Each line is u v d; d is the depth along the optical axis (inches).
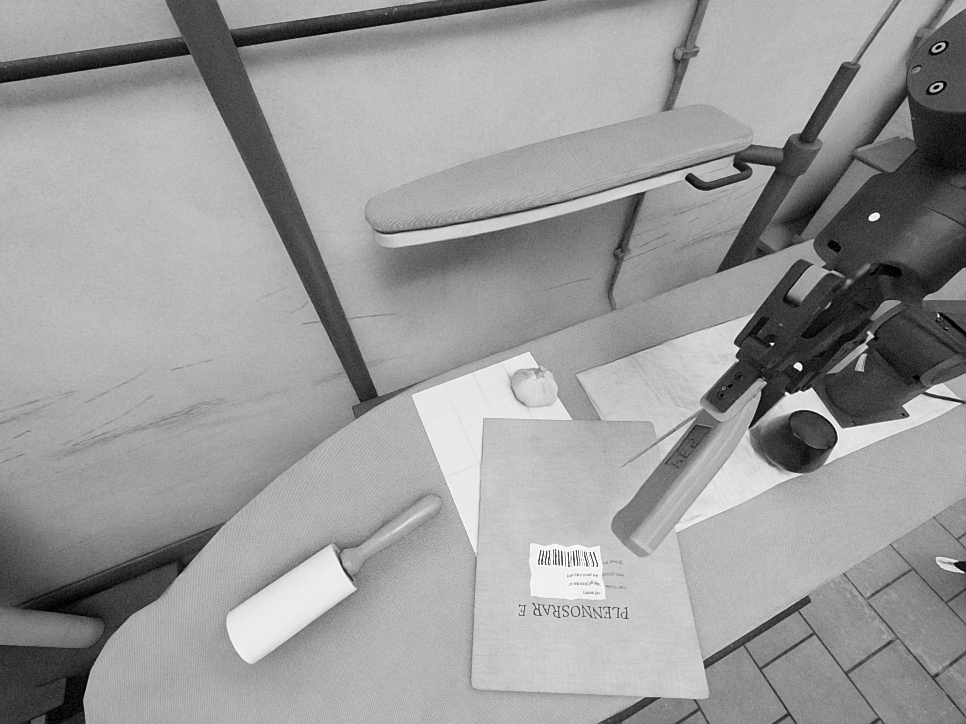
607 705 15.10
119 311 26.10
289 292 30.12
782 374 12.33
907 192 9.17
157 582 47.95
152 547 47.88
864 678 44.60
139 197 22.04
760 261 28.52
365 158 25.30
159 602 17.02
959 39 7.73
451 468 20.15
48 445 31.45
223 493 45.64
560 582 17.18
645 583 17.15
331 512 18.99
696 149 23.37
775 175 28.15
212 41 11.97
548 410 21.95
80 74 17.85
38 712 37.05
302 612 15.29
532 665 15.60
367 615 16.68
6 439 29.60
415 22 21.29
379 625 16.48
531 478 19.69
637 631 16.20
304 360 35.74
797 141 26.38
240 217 24.88
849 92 38.73
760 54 31.47
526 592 16.98
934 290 9.27
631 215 39.06
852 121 42.16
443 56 22.94
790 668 45.11
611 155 22.97
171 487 41.18
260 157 14.62
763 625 41.79
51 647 44.43
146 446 35.67
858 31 33.71
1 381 26.35
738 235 32.31
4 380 26.38
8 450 30.34
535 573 17.37
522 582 17.18
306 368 36.56
